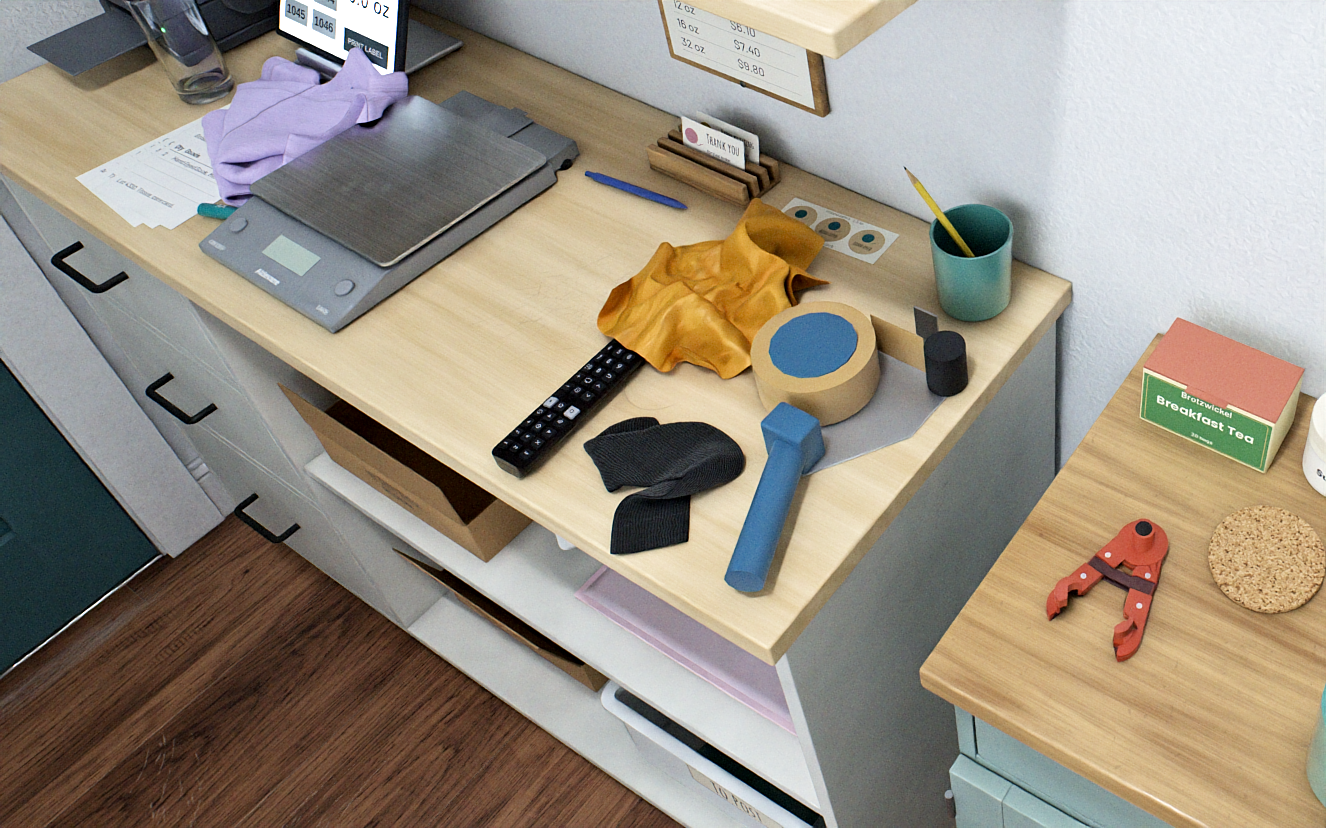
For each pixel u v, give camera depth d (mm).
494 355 1063
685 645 1251
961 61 1093
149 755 1558
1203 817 804
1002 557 958
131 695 1621
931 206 1112
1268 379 1033
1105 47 1001
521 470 951
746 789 1345
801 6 709
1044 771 939
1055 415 1343
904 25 1103
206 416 1426
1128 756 835
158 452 1726
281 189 1160
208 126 1260
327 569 1681
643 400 1035
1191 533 988
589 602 1282
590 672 1558
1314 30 893
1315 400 1113
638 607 1282
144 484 1720
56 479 1615
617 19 1319
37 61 1440
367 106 1247
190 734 1587
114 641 1682
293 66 1362
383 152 1216
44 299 1516
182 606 1737
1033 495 1332
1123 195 1091
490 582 1299
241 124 1241
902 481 987
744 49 1215
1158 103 1008
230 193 1174
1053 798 967
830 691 1007
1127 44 988
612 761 1514
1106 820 937
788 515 953
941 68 1111
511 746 1619
